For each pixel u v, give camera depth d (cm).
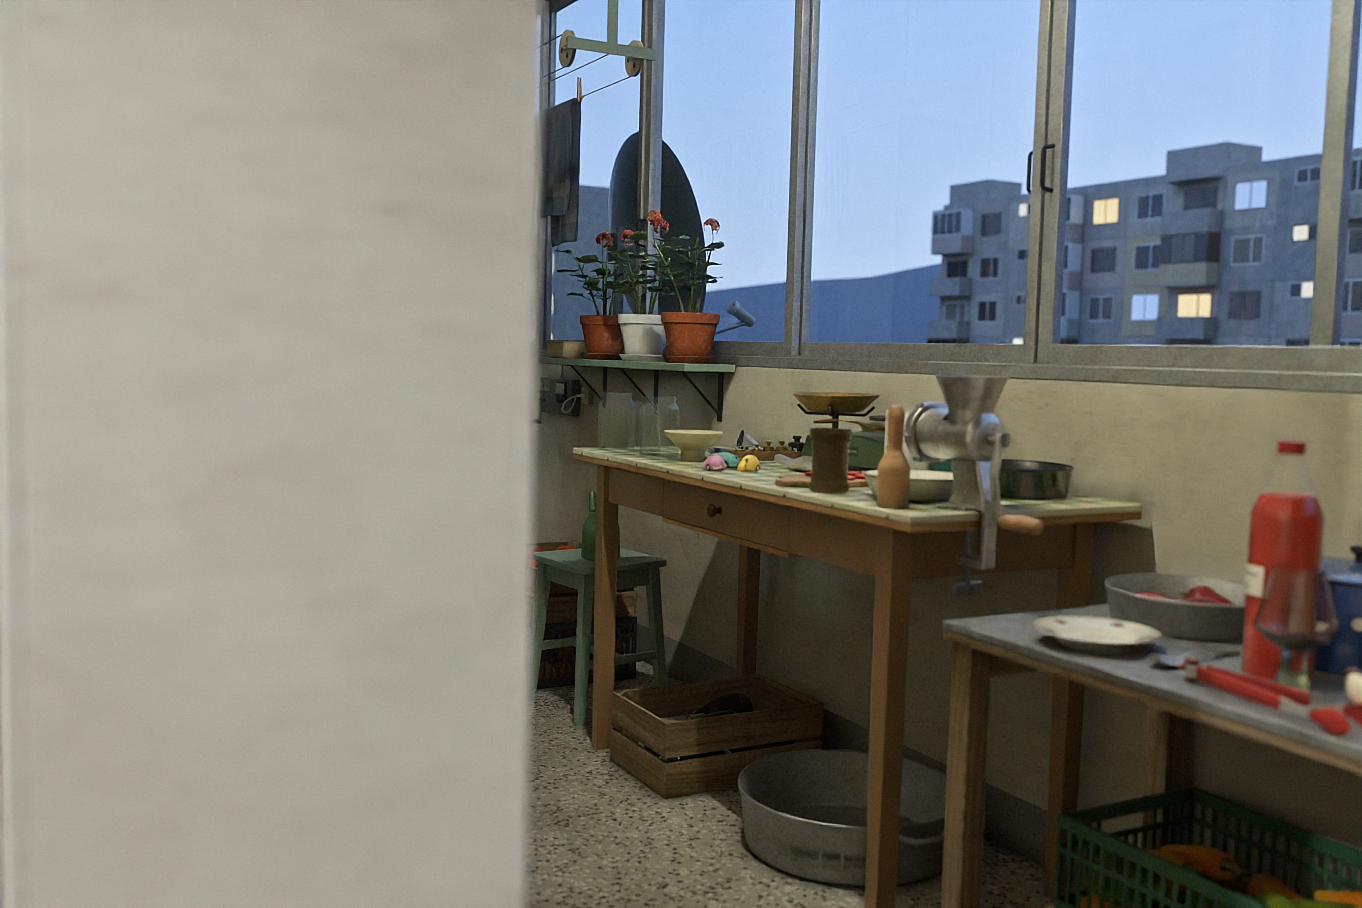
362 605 70.6
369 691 71.2
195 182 64.7
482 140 71.8
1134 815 236.4
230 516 66.9
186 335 65.1
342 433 69.3
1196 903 193.5
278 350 67.4
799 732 307.2
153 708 65.8
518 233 73.3
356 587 70.4
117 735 65.0
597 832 269.5
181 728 66.5
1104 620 193.3
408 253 70.3
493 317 72.9
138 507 64.7
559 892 239.3
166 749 66.2
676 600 398.1
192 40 64.1
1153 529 231.7
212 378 65.9
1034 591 258.8
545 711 358.5
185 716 66.6
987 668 199.0
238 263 66.0
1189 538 224.6
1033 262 260.6
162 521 65.3
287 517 68.3
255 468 67.3
